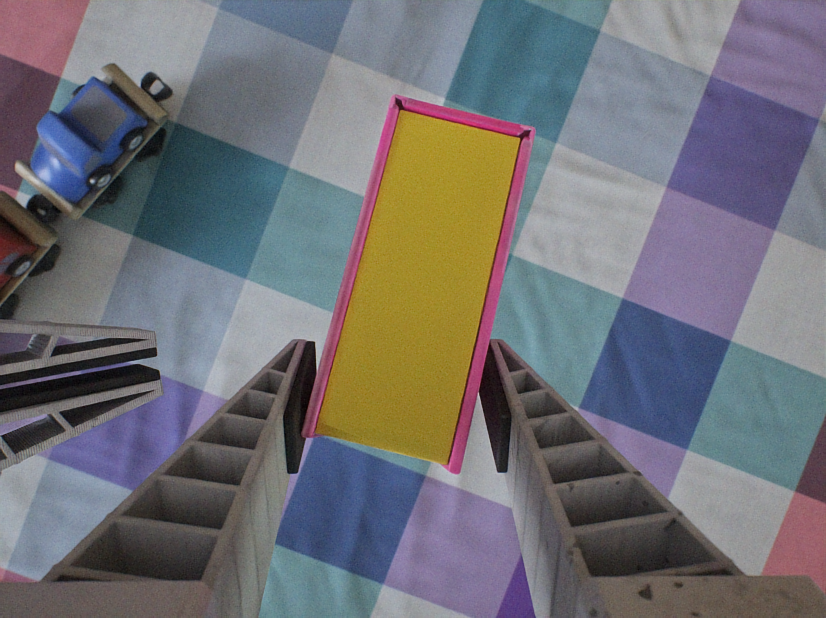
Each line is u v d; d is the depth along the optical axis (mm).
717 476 321
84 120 270
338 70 312
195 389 315
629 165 316
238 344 315
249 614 90
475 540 320
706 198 317
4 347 313
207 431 106
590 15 314
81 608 65
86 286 313
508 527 320
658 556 87
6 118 310
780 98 317
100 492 316
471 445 319
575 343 318
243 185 313
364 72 312
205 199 313
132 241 312
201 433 104
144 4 309
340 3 311
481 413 318
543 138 315
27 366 109
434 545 320
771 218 318
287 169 313
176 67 310
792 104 317
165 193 312
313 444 317
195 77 311
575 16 313
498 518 320
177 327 314
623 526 83
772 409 321
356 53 312
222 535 80
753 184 318
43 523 316
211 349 315
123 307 313
